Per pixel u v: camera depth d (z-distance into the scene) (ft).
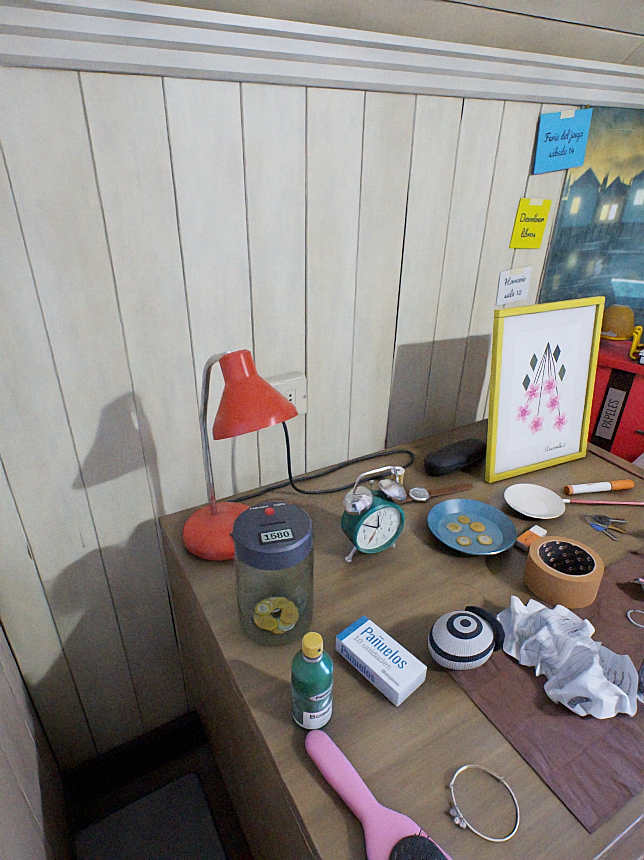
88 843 2.804
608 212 4.016
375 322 3.371
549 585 2.396
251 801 2.412
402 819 1.604
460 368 3.964
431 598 2.461
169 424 2.949
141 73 2.177
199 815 2.927
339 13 2.415
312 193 2.788
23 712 2.931
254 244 2.749
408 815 1.659
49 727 3.456
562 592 2.373
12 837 2.070
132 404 2.793
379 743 1.859
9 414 2.505
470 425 4.004
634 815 1.666
